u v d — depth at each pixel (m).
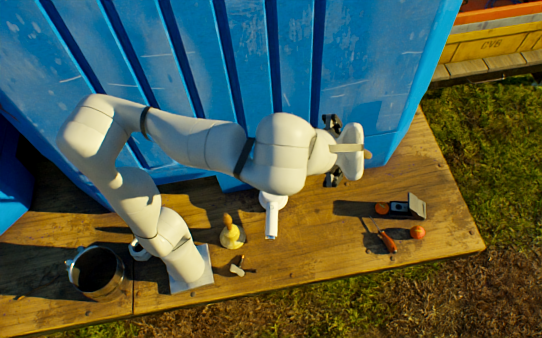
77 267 1.215
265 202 1.323
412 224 1.316
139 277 1.275
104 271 1.292
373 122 1.167
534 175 2.008
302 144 0.515
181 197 1.414
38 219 1.401
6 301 1.260
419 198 1.363
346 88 1.023
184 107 0.984
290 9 0.798
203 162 0.557
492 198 1.976
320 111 1.084
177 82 0.911
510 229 1.872
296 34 0.853
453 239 1.283
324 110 1.083
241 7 0.776
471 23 1.462
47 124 0.954
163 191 1.430
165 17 0.780
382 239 1.281
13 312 1.241
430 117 2.245
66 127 0.614
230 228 1.256
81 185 1.301
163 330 1.747
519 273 1.786
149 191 0.798
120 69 0.853
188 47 0.835
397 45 0.928
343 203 1.368
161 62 0.856
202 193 1.417
